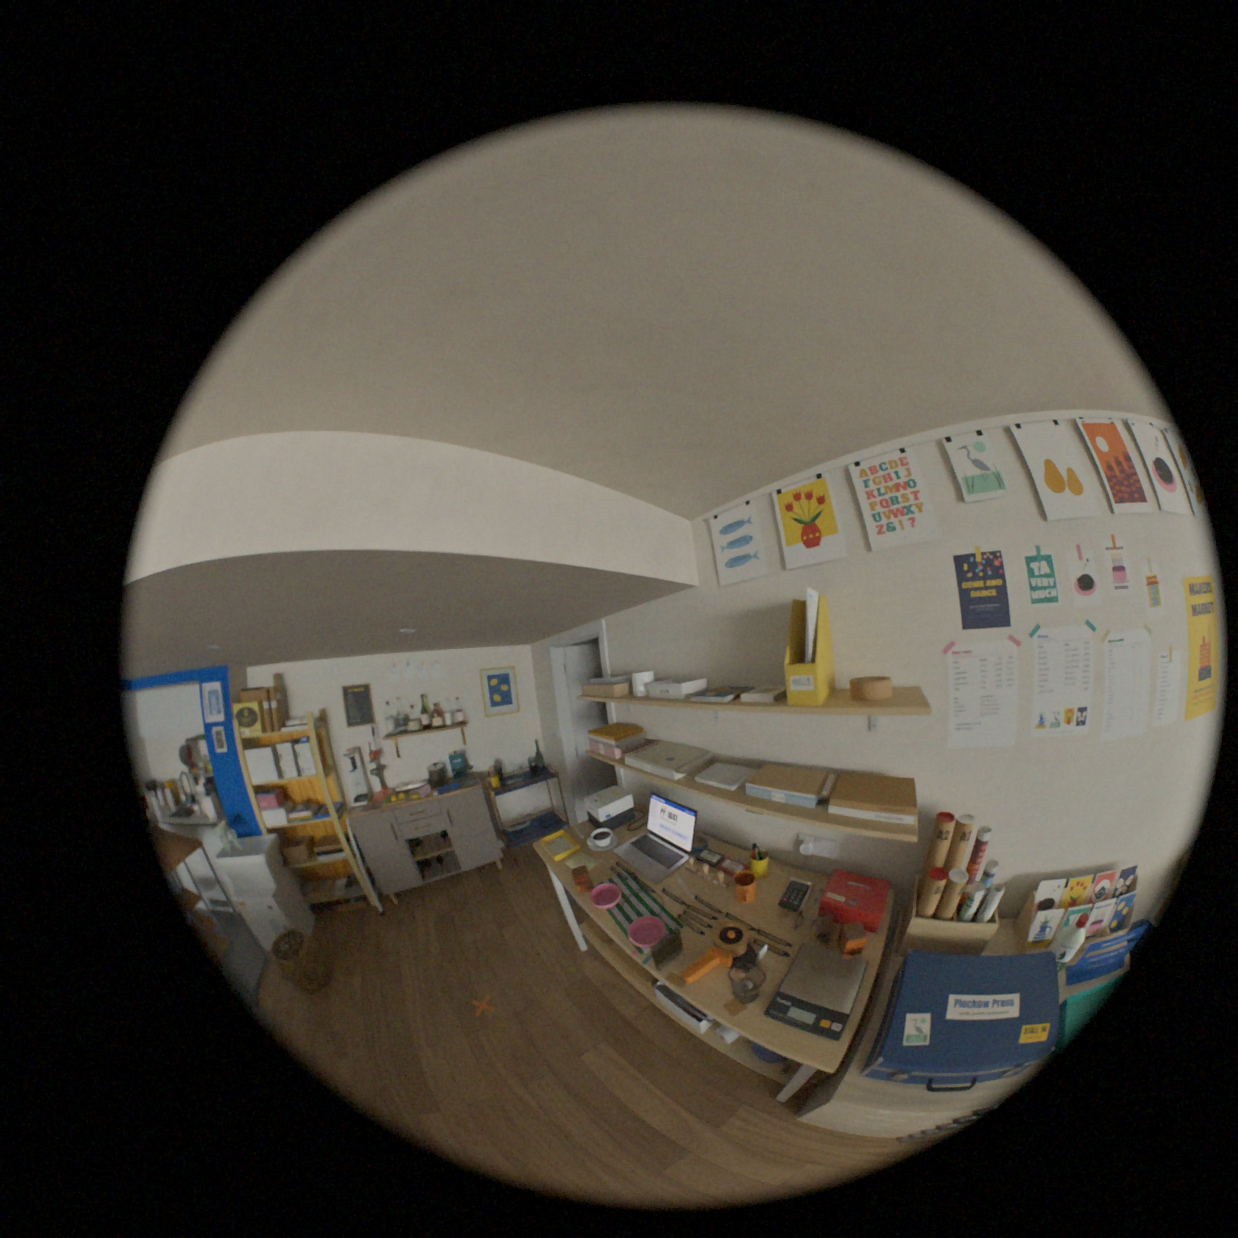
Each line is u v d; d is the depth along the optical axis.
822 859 0.818
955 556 0.514
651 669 1.393
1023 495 0.333
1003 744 0.438
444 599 0.780
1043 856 0.271
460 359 0.261
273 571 0.227
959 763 0.528
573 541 0.725
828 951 0.453
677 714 1.290
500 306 0.192
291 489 0.193
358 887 0.964
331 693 1.299
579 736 2.359
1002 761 0.435
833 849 0.784
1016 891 0.304
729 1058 0.457
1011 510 0.371
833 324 0.260
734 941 0.560
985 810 0.453
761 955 0.507
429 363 0.236
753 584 0.969
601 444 0.612
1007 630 0.432
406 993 0.464
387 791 1.491
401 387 0.251
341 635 0.836
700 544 1.118
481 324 0.211
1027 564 0.367
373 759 1.414
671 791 1.365
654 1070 0.417
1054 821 0.275
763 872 0.847
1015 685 0.419
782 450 0.681
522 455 0.584
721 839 1.153
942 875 0.414
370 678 1.574
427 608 0.828
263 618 0.343
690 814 1.099
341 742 1.316
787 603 0.887
